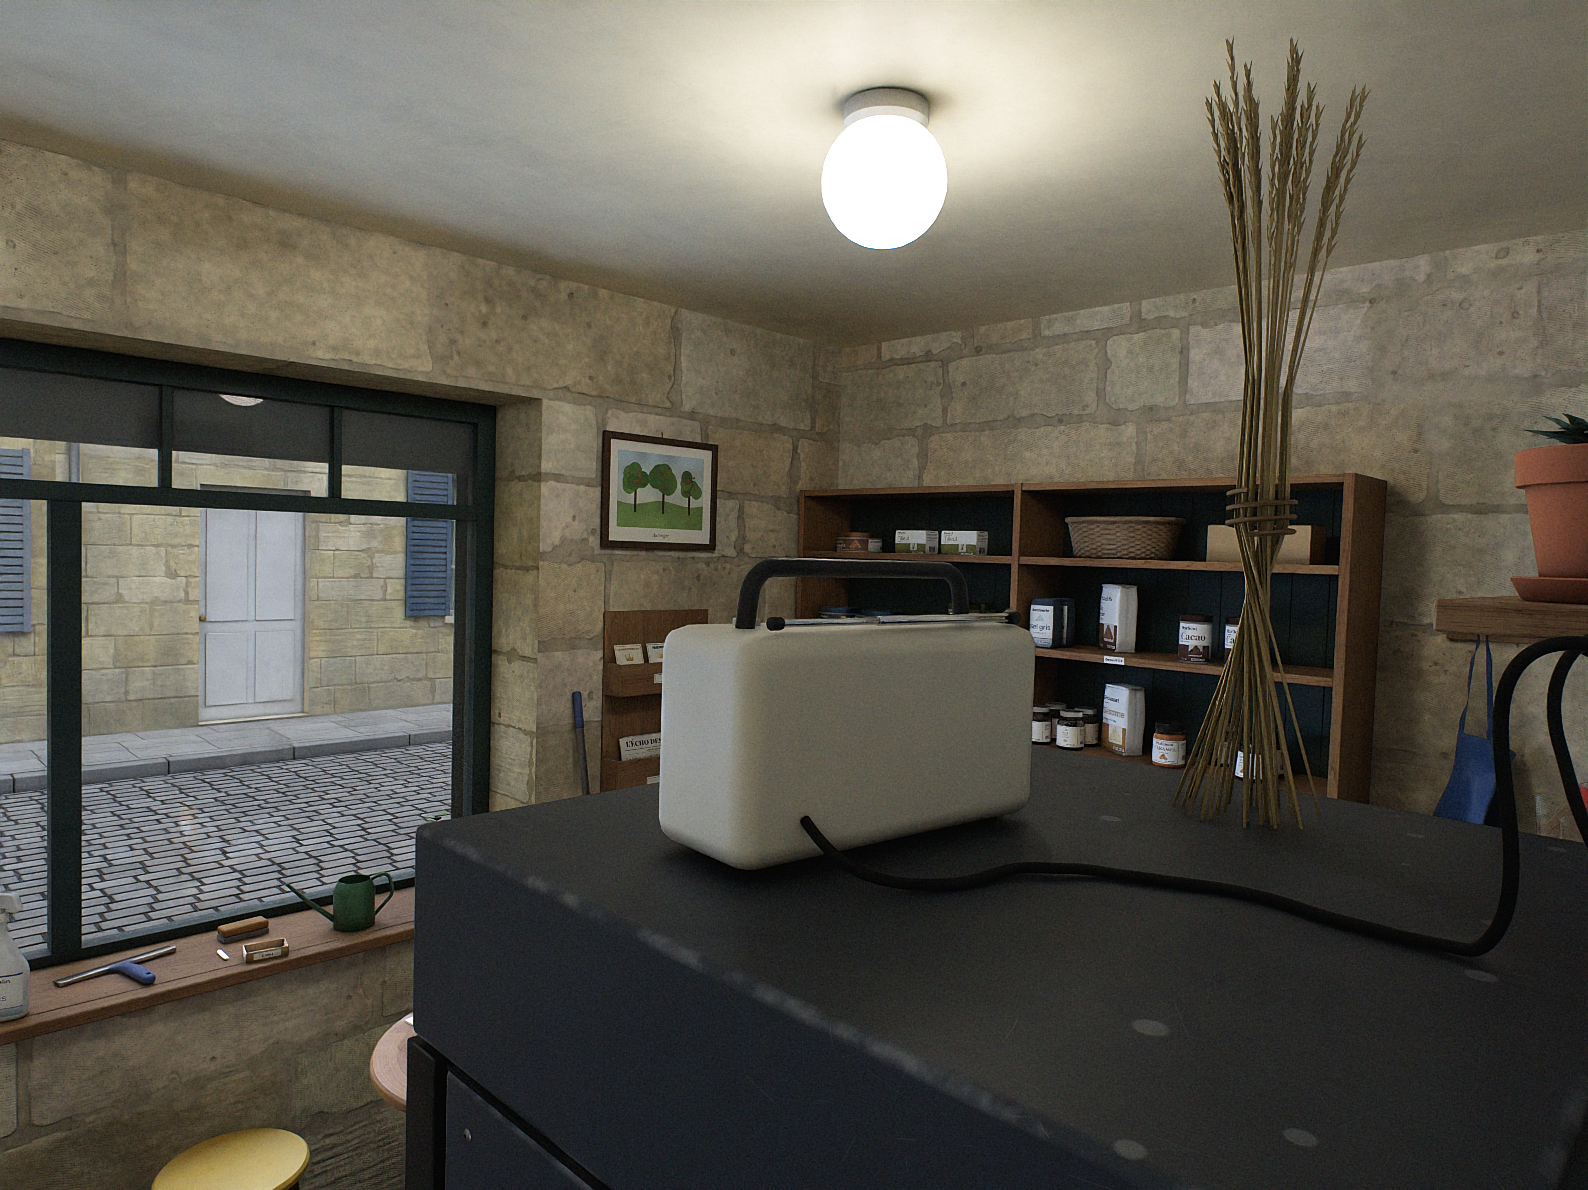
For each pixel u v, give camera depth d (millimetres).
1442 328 2464
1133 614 2882
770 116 1821
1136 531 2772
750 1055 395
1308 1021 377
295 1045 2535
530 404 2988
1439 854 606
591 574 3089
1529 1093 329
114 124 1946
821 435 3805
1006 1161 313
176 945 2523
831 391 3824
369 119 1887
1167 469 2957
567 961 487
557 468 2991
